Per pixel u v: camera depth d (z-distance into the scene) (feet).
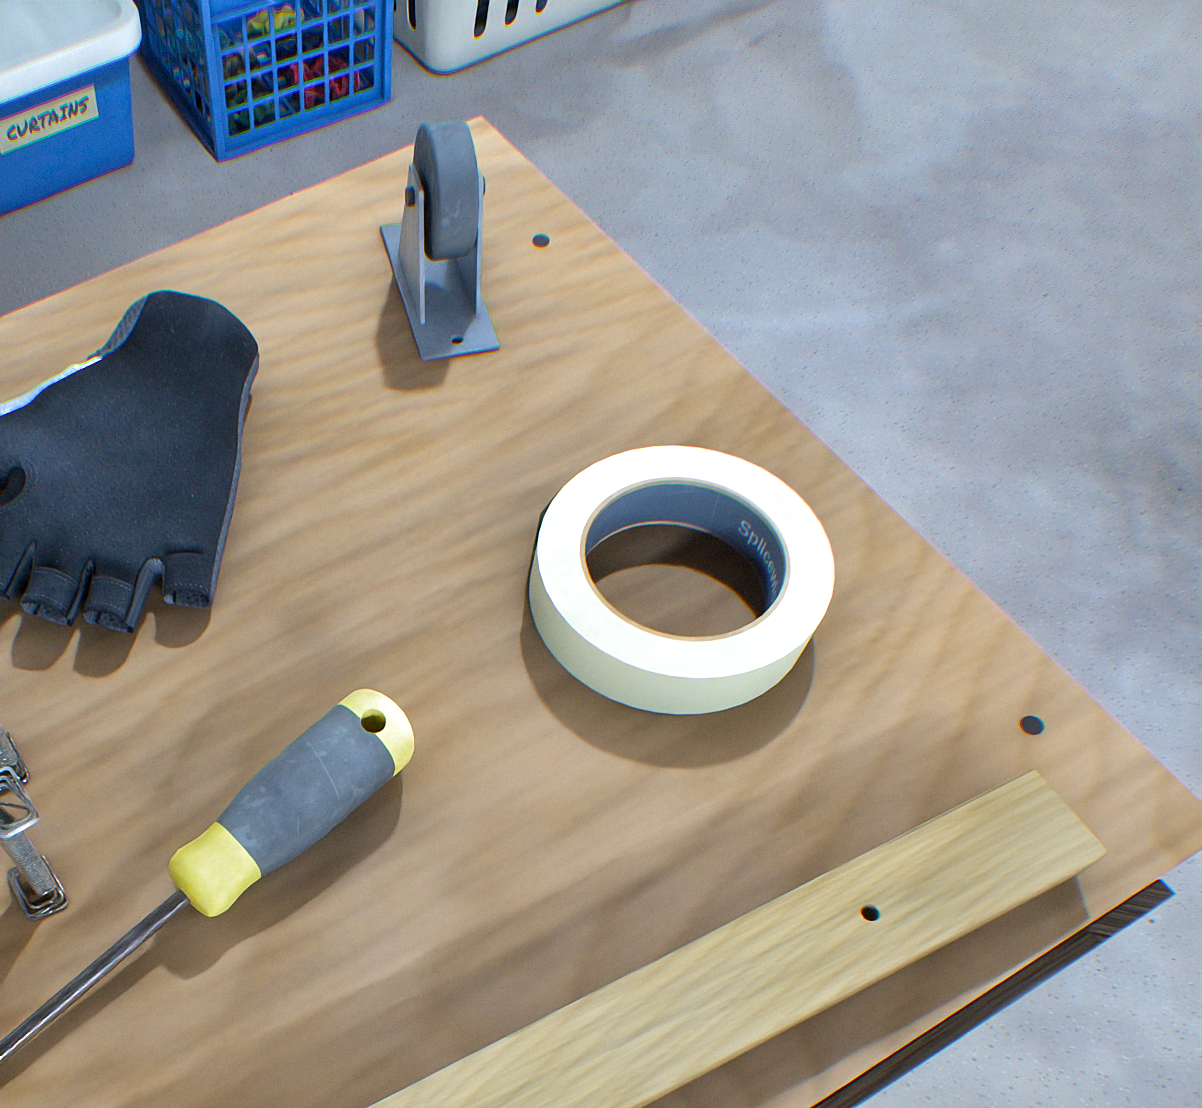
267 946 1.289
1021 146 6.028
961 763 1.362
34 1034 1.226
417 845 1.335
